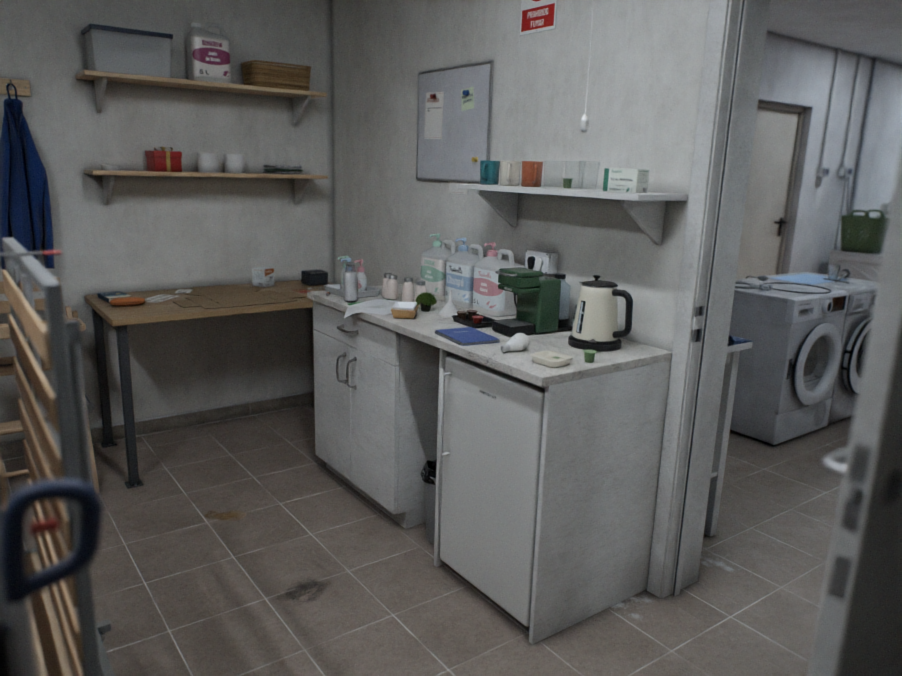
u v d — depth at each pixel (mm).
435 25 3250
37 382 1345
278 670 2122
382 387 2874
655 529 2519
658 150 2341
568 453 2178
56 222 3449
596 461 2267
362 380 3008
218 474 3438
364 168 3926
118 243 3631
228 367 4113
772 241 6390
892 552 1087
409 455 2902
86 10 3339
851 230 6374
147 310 3265
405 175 3597
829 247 6801
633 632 2348
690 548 2579
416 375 2837
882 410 960
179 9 3569
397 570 2667
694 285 2274
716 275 2290
